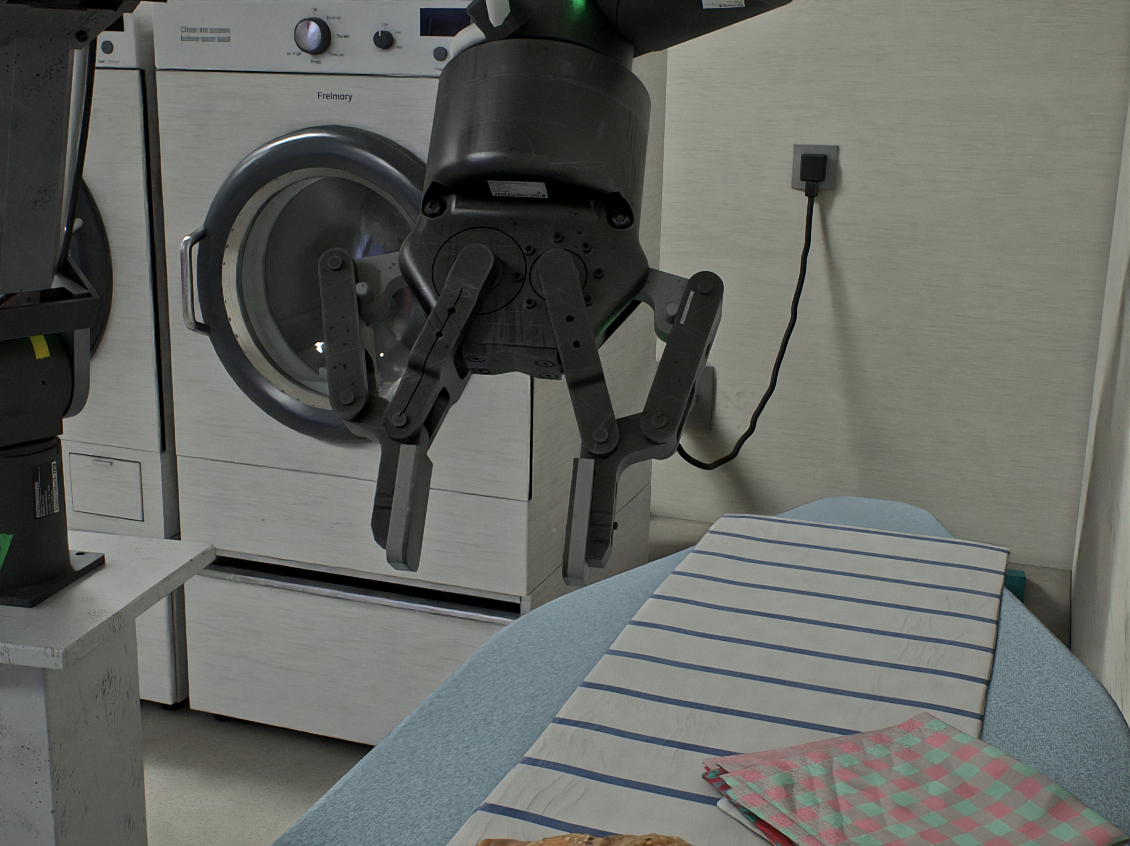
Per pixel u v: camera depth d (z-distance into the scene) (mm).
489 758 695
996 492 3548
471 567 2306
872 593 923
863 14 3398
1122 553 1727
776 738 718
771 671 798
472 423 2241
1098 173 3295
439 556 2322
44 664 723
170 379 2484
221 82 2261
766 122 3539
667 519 3859
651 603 894
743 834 626
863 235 3518
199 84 2276
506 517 2261
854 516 1094
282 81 2221
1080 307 3377
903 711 752
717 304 438
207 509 2469
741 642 838
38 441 792
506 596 2318
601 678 782
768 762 678
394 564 429
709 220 3649
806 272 3590
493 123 437
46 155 727
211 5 2228
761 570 962
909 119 3416
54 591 795
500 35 448
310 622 2444
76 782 811
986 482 3551
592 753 696
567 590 2484
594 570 2628
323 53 2178
